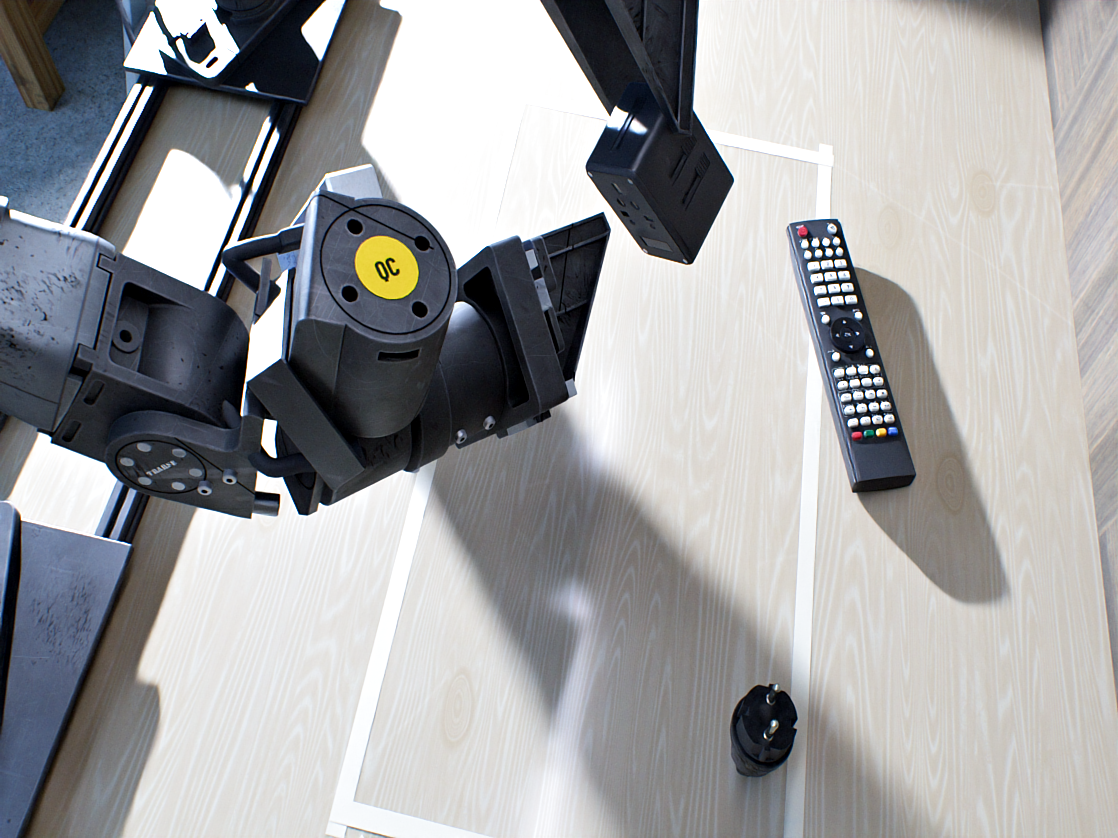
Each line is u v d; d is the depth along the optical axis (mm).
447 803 634
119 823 622
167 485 414
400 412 402
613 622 694
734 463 757
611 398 781
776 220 873
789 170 902
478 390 465
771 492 746
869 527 735
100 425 395
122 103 2199
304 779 638
